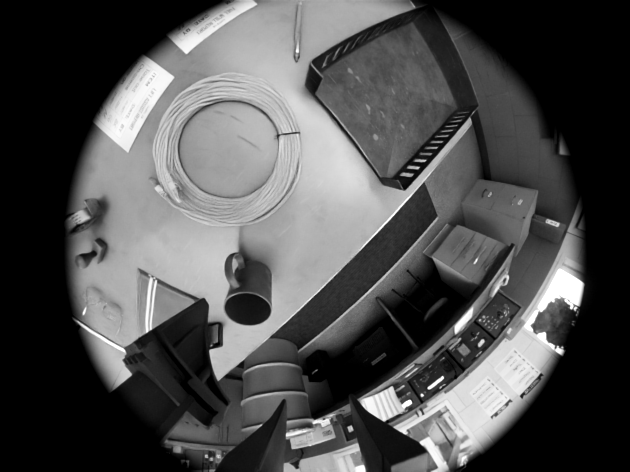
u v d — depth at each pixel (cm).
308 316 146.0
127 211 18.1
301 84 19.6
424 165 25.8
